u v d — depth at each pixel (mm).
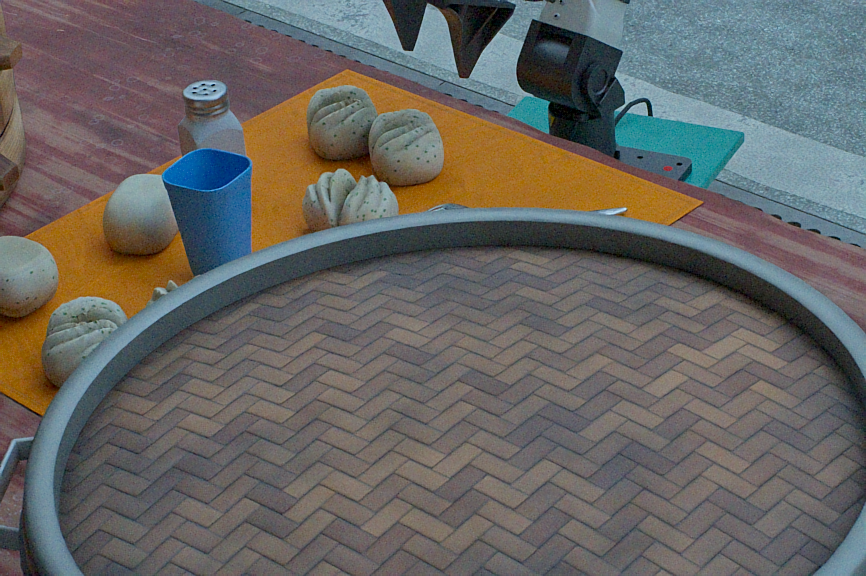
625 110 2259
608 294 1450
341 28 3889
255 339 1437
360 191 1919
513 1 3931
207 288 1477
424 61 3759
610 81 2105
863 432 1322
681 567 1215
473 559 1223
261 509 1276
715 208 1945
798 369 1374
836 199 3282
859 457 1301
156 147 2114
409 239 1530
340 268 1522
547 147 2054
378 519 1255
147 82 2231
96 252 1955
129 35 2326
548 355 1378
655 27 3804
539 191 1988
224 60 2260
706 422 1317
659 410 1325
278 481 1294
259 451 1321
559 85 2085
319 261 1520
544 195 1981
